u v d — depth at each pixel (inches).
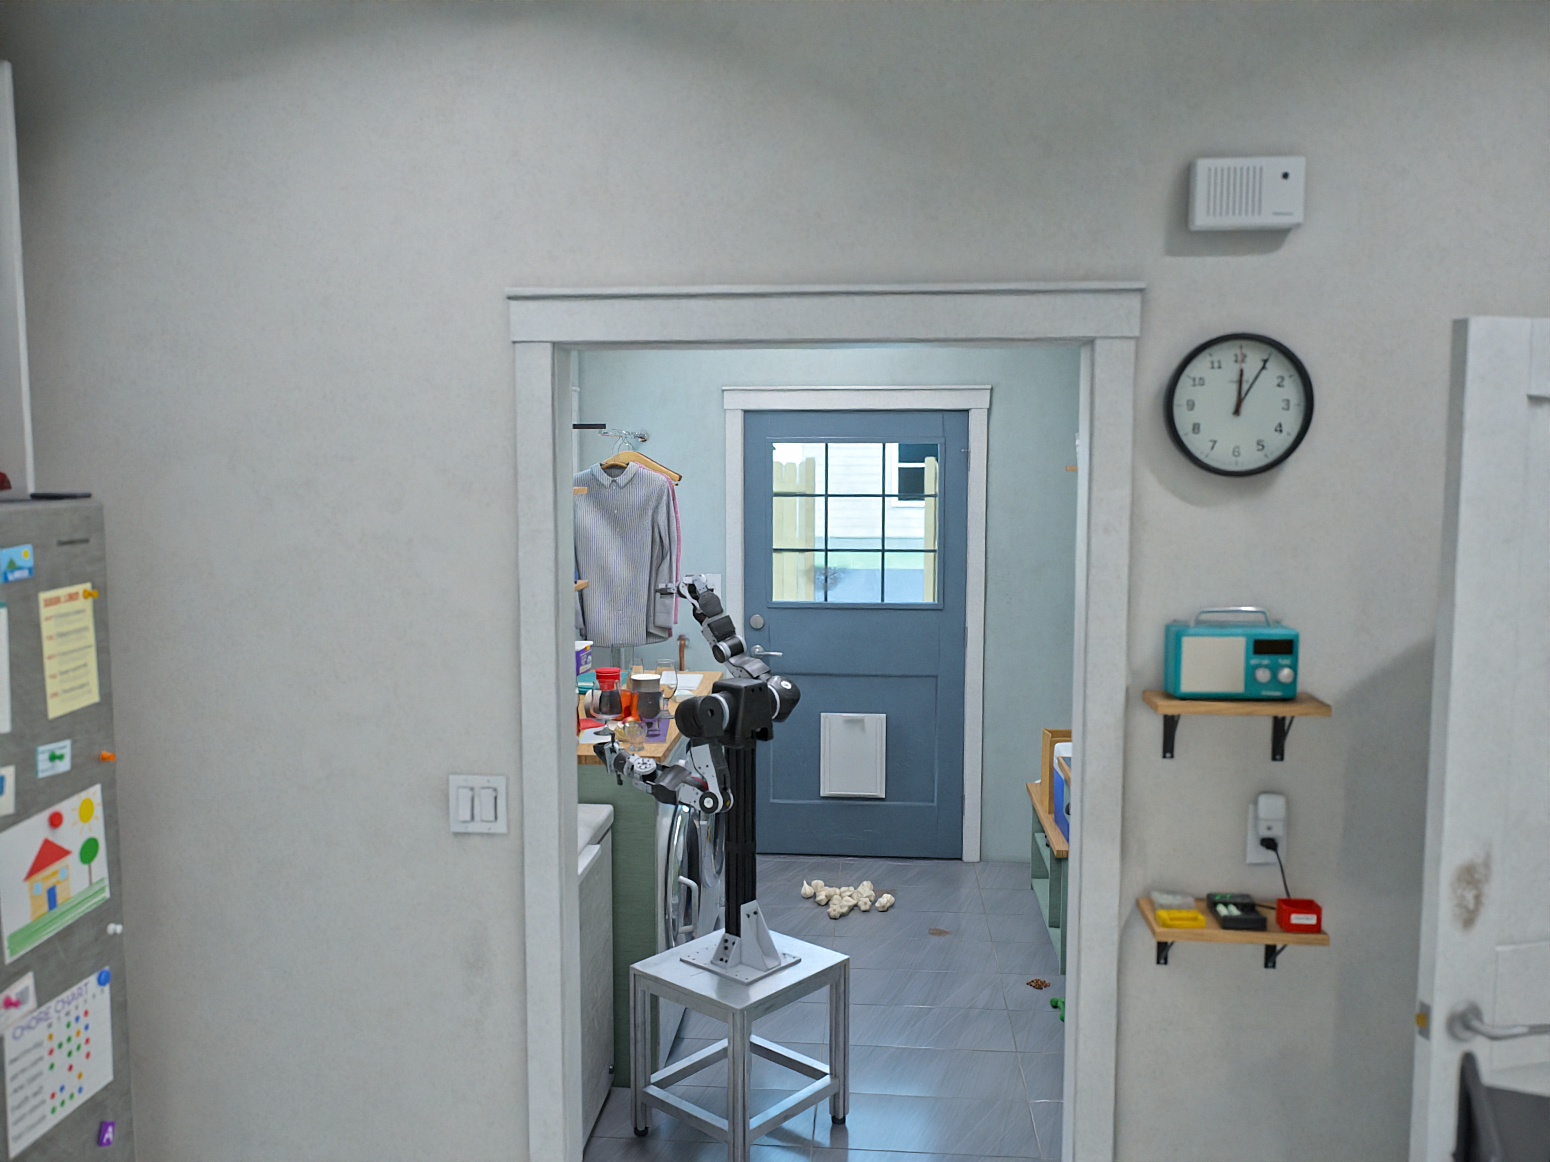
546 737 97.73
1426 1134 79.12
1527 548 77.36
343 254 96.19
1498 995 79.50
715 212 93.45
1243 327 90.93
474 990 100.82
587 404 227.39
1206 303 91.00
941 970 180.25
